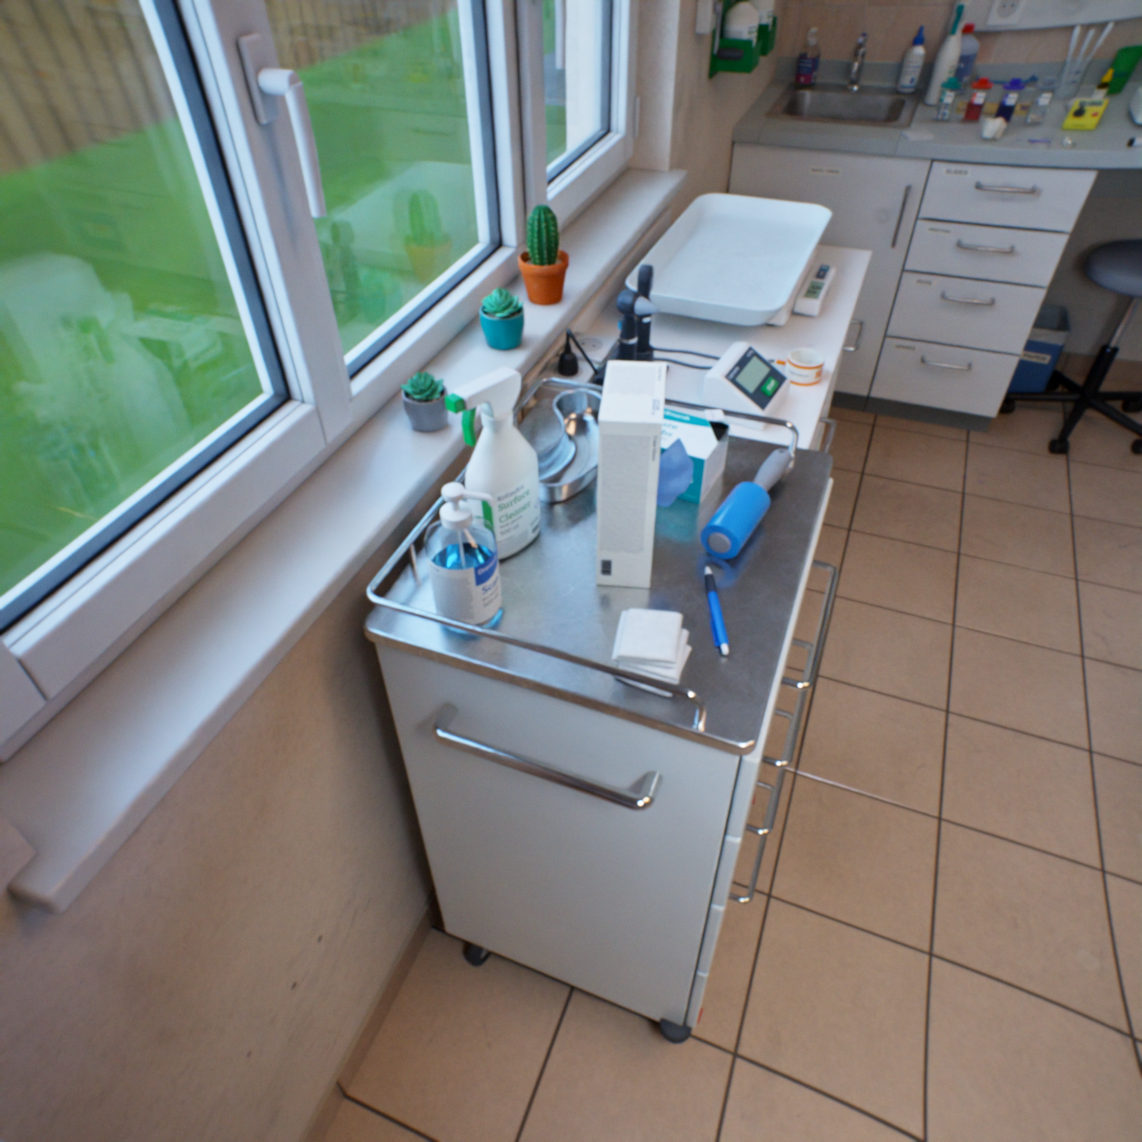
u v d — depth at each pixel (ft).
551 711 3.040
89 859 2.240
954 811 5.815
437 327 4.180
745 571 3.302
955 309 8.321
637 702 2.824
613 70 5.671
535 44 4.302
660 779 3.017
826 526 8.121
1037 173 7.369
